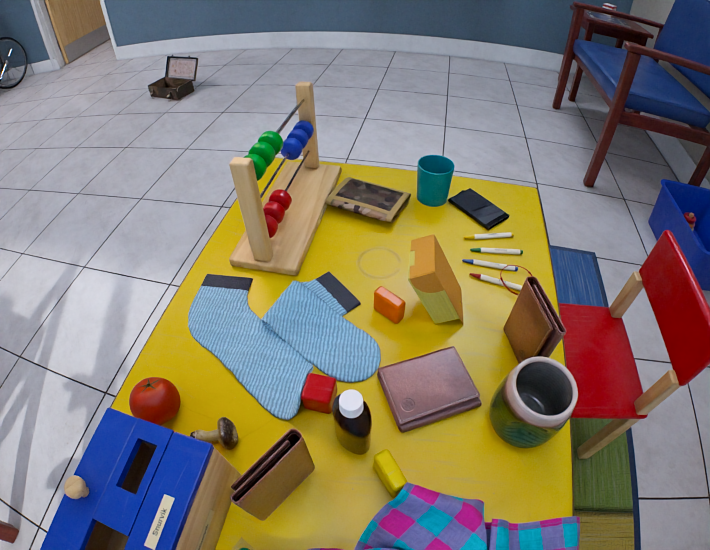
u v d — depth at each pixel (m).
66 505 0.290
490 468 0.416
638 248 1.352
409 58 2.772
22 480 0.820
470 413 0.465
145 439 0.342
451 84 2.404
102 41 4.102
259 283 0.621
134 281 1.317
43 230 1.551
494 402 0.430
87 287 1.304
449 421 0.460
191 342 0.548
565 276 1.264
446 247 0.662
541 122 2.048
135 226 1.526
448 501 0.357
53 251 1.448
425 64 2.676
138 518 0.290
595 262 1.304
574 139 1.923
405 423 0.450
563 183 1.640
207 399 0.487
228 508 0.390
